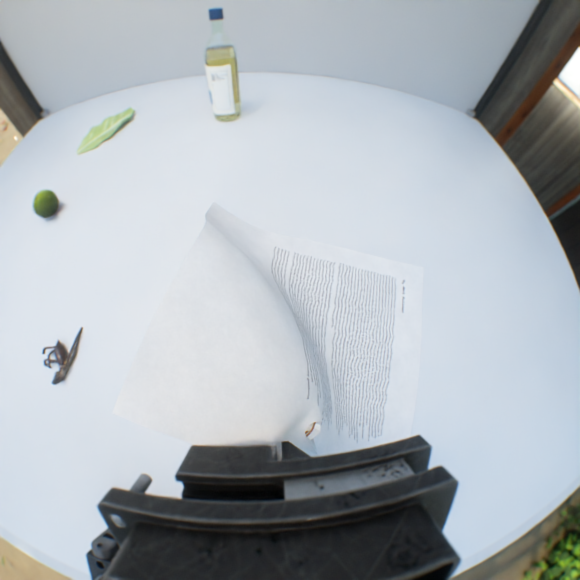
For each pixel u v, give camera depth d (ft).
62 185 1.121
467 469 0.694
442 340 0.914
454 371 0.863
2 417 0.568
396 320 0.931
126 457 0.641
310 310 0.906
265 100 1.568
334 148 1.341
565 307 1.068
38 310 0.802
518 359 0.899
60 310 0.819
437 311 0.965
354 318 0.921
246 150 1.271
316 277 0.973
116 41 1.211
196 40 1.444
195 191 1.118
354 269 1.004
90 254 0.940
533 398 0.818
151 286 0.907
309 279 0.964
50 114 1.632
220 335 0.384
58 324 0.794
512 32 0.943
